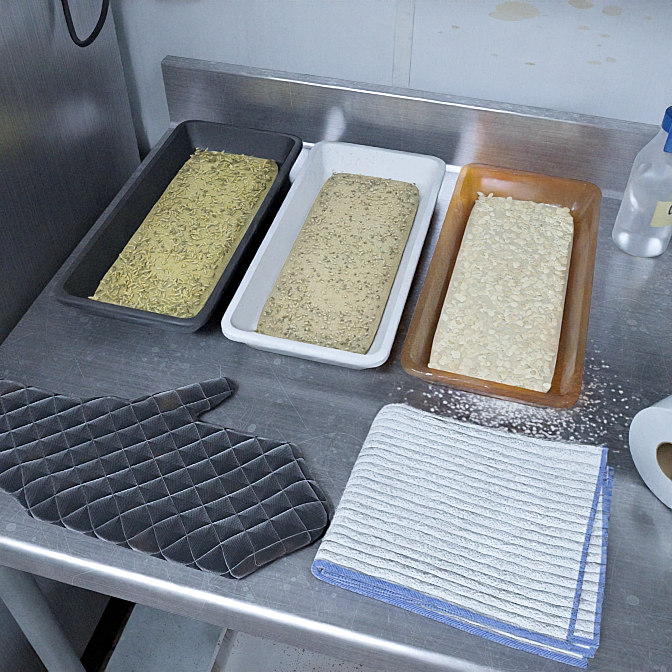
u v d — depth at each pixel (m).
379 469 0.748
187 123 1.121
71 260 0.981
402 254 0.981
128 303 0.914
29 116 0.952
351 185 1.071
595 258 0.989
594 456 0.750
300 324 0.891
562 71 1.020
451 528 0.707
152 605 0.714
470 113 1.049
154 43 1.149
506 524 0.709
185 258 0.963
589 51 0.993
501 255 0.970
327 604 0.679
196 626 1.348
